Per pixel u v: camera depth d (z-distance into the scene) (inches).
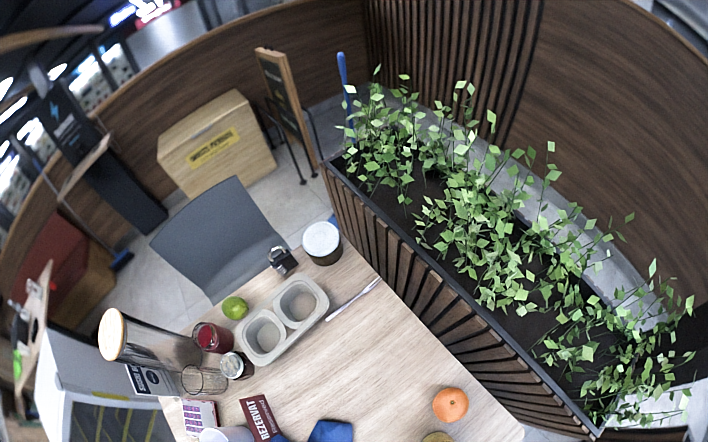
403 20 58.93
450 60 57.16
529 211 55.78
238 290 21.23
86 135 32.87
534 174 57.27
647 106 20.04
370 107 22.85
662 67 12.34
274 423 14.05
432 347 17.02
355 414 14.60
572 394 13.79
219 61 53.11
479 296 21.73
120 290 53.11
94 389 14.28
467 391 14.57
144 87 42.06
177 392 14.87
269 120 78.27
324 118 87.24
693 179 14.48
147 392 11.35
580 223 49.84
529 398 16.87
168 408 14.01
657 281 29.16
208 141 52.78
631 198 32.53
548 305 19.77
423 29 56.20
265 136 81.21
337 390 15.80
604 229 43.14
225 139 55.85
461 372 15.53
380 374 16.29
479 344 20.89
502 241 17.84
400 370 16.31
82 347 19.76
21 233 22.10
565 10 23.79
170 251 25.41
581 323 17.70
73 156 31.93
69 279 36.53
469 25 45.06
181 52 43.57
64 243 38.92
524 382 17.09
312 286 19.09
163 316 48.29
